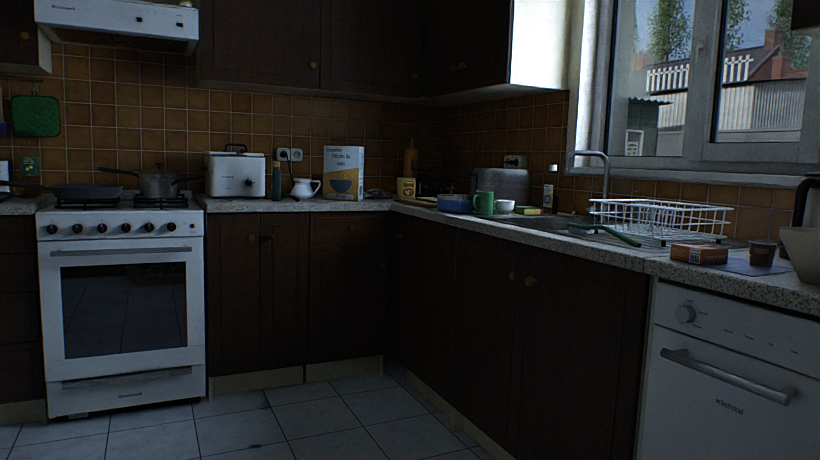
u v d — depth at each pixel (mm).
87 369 2157
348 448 2090
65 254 2022
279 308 2502
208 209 2296
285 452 2044
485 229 1924
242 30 2528
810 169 1605
